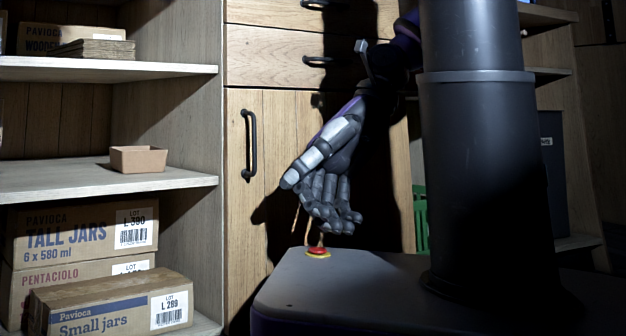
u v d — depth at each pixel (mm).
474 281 759
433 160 836
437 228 819
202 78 1274
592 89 2847
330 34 1511
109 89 1739
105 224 1196
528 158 777
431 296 782
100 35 1513
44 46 1420
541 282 744
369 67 1097
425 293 795
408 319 696
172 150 1361
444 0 855
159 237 1368
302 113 1286
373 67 1151
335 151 1059
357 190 1336
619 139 2729
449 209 799
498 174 769
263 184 1193
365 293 795
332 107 1340
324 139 1057
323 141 1054
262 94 1236
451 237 792
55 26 1447
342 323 704
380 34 1479
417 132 2070
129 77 1391
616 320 743
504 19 827
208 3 1289
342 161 1104
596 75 2838
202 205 1215
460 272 774
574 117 2029
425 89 863
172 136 1369
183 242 1267
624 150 2710
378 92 1111
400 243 1383
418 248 1585
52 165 1392
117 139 1665
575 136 2020
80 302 998
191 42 1339
